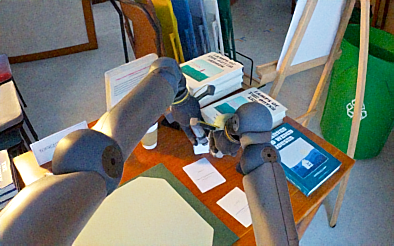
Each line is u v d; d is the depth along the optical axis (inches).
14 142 42.43
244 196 28.96
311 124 83.44
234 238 25.08
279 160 19.63
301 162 31.04
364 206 59.04
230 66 40.82
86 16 118.57
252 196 18.60
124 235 25.40
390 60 68.23
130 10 63.31
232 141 24.27
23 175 31.10
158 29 58.86
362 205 59.34
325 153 31.93
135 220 26.77
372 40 70.11
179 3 62.05
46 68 117.47
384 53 69.09
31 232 9.09
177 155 33.85
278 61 47.35
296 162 31.08
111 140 14.67
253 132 20.31
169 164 32.76
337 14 43.63
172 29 65.31
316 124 83.38
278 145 33.33
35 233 9.19
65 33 120.67
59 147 13.47
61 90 101.98
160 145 35.22
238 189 29.71
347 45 57.97
